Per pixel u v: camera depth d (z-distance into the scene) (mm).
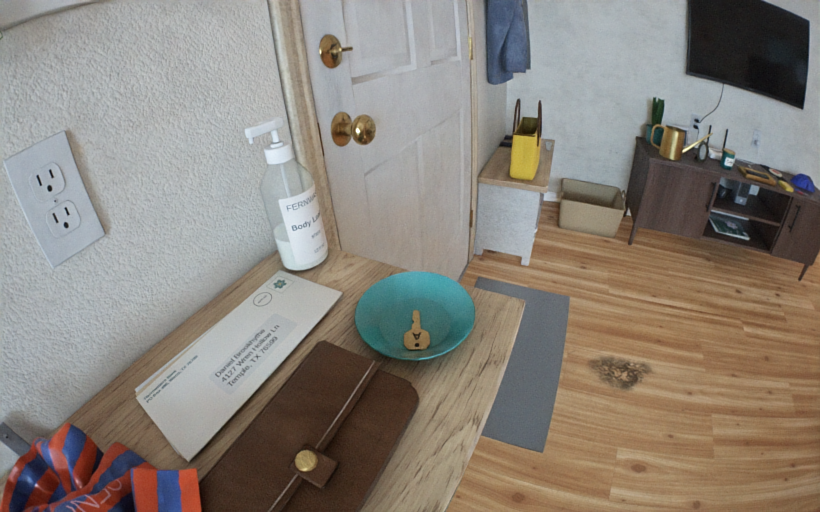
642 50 1308
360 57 584
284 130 458
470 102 1229
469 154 1317
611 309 1176
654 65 1303
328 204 564
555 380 958
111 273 270
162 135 302
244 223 425
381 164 729
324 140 539
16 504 80
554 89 1728
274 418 203
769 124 929
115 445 176
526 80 1799
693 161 1162
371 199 718
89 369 244
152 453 194
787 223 804
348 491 159
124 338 285
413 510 162
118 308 279
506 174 1455
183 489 144
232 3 332
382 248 794
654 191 1302
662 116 1304
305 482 164
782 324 688
